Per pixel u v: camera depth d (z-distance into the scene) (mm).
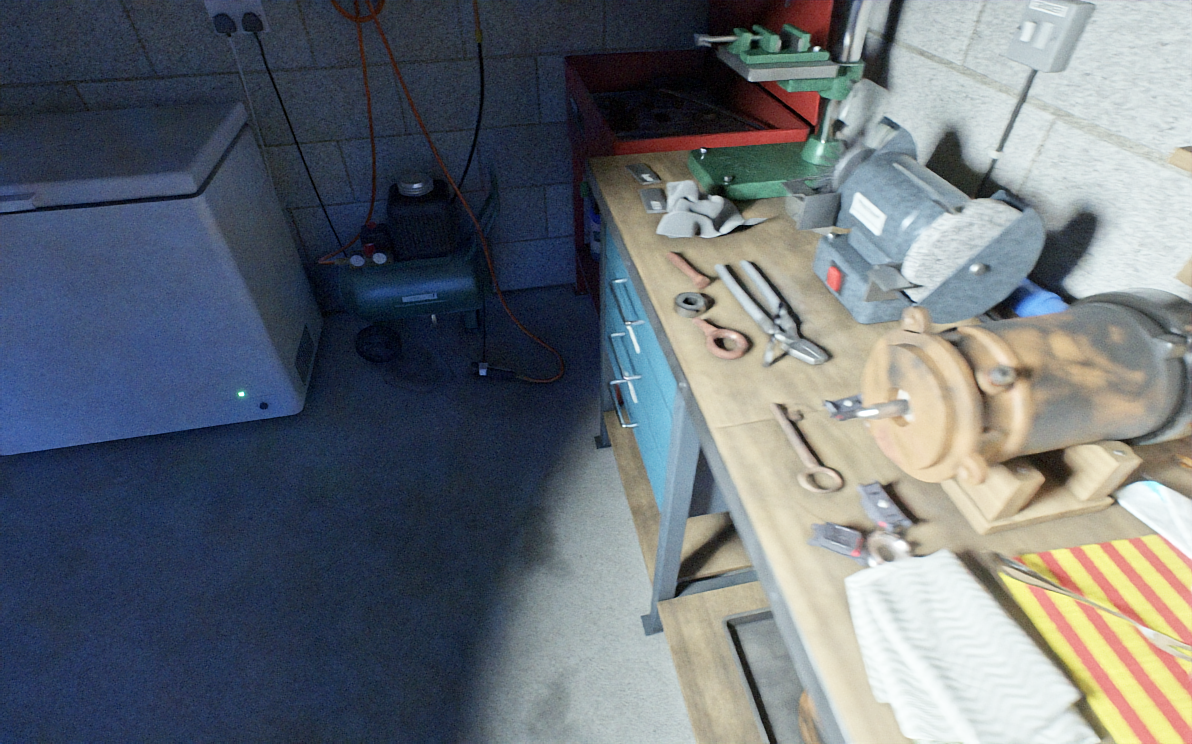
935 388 515
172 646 1386
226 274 1538
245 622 1430
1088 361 529
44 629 1415
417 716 1279
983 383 507
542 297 2442
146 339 1609
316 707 1290
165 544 1587
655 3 1878
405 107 1930
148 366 1665
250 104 1803
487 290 2119
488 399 2003
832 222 933
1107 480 579
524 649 1388
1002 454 541
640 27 1916
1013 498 561
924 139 1136
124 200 1389
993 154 962
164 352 1647
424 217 1894
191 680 1330
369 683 1328
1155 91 736
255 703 1295
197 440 1862
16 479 1747
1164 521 599
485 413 1955
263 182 1814
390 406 1977
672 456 1009
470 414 1951
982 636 495
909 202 754
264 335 1691
